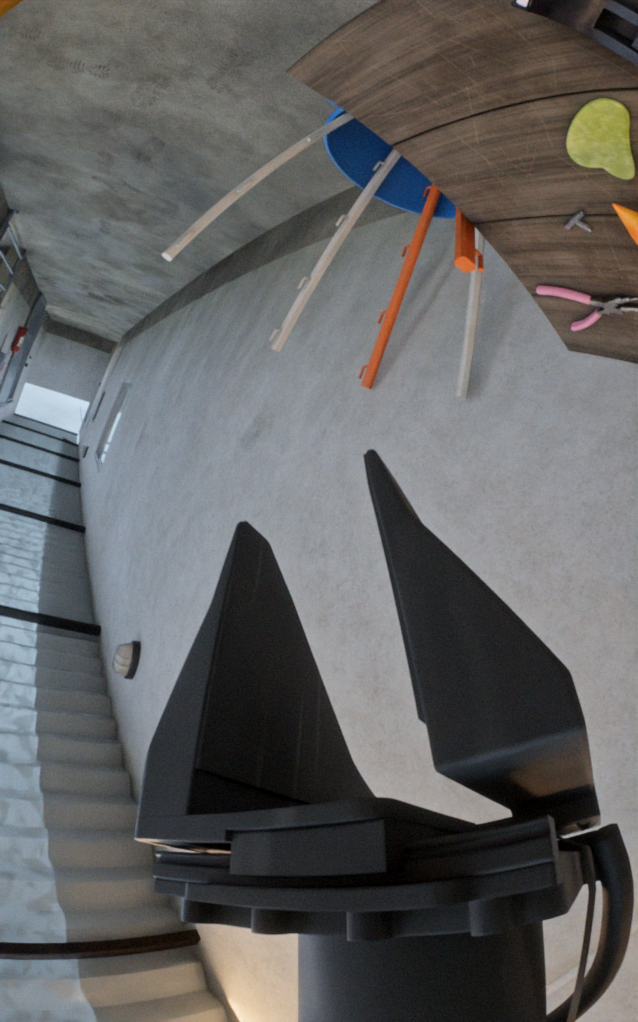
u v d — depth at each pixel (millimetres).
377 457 99
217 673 92
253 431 1339
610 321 408
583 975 56
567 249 326
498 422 650
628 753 415
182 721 88
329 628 882
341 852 55
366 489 874
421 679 62
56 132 956
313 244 1368
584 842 95
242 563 112
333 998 57
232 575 108
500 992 50
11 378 6085
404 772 671
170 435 2124
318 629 908
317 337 1161
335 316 1110
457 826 76
